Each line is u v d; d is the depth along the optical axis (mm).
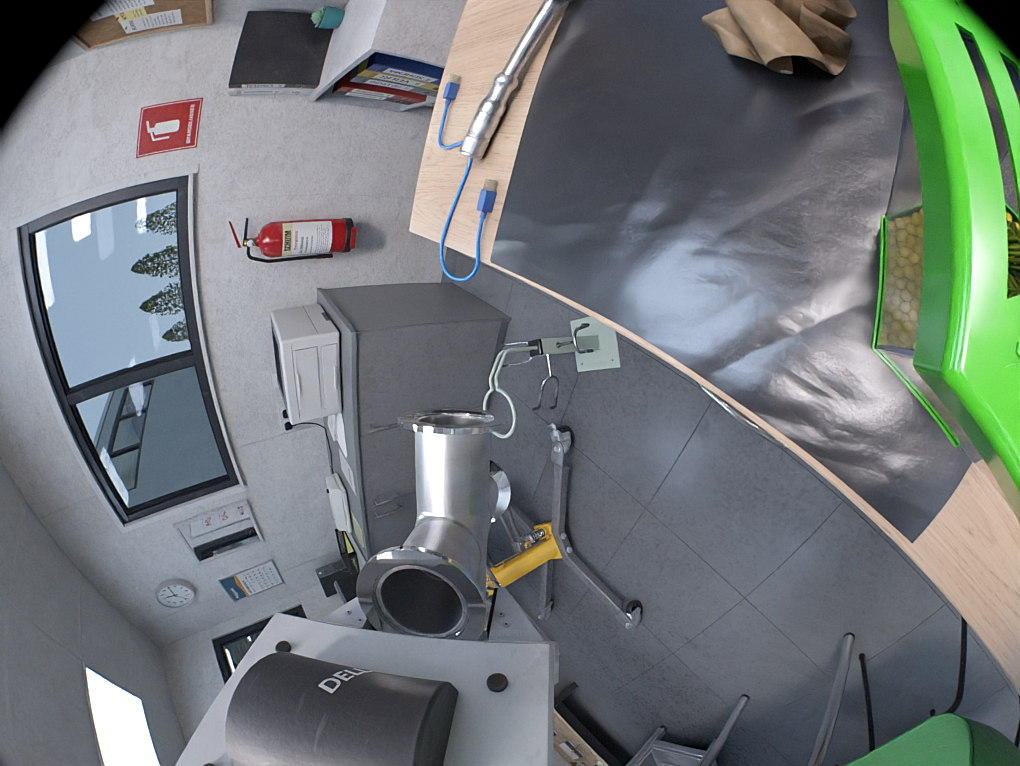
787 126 125
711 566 1172
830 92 93
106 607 1097
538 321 1462
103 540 1040
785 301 172
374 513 1724
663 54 148
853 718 788
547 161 257
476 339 1494
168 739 1062
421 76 618
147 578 1359
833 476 178
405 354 1303
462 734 76
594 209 245
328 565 2384
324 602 2495
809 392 178
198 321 1024
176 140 532
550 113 234
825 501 830
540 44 205
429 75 615
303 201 1063
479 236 340
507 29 217
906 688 635
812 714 922
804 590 920
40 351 485
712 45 123
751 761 1162
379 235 1396
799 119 117
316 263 1284
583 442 1473
